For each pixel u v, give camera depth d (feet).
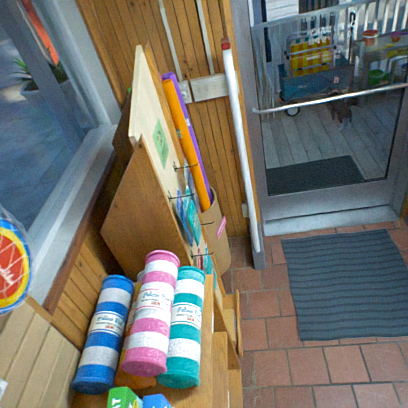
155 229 3.741
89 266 3.986
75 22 4.762
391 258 7.031
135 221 3.662
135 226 3.718
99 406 3.110
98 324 3.353
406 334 5.828
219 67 5.606
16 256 2.385
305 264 7.406
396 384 5.329
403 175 7.253
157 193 3.370
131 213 3.579
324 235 7.886
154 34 5.284
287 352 6.086
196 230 4.136
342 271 7.068
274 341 6.285
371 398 5.262
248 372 5.968
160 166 3.687
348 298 6.580
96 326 3.343
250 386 5.788
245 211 7.722
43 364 2.857
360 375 5.538
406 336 5.836
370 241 7.484
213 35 5.269
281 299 6.913
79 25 4.787
